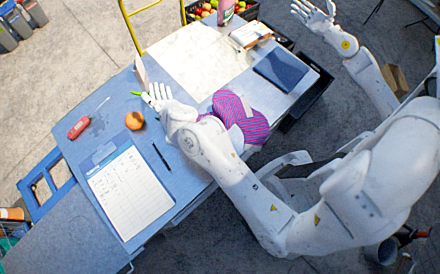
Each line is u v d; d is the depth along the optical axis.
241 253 1.387
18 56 2.047
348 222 0.240
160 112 0.580
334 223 0.261
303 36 2.145
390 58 2.121
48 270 0.767
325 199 0.264
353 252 1.373
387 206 0.199
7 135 1.654
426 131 0.203
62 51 2.041
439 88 0.207
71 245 0.825
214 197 1.529
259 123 0.752
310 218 0.326
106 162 0.686
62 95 1.822
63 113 1.750
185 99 0.785
